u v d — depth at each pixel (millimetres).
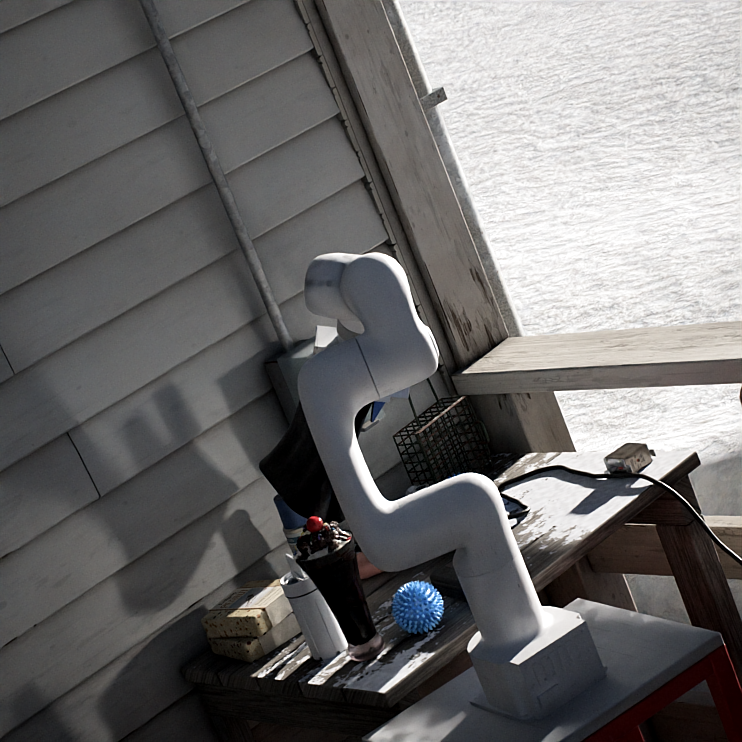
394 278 2539
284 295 3188
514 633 2535
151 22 3026
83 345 2977
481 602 2532
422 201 3337
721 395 4662
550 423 3376
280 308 3196
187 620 3067
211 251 3107
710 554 3080
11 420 2893
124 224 3014
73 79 2970
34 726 2904
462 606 2844
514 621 2532
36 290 2930
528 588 2542
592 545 2914
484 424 3411
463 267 3386
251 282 3156
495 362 3336
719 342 3007
